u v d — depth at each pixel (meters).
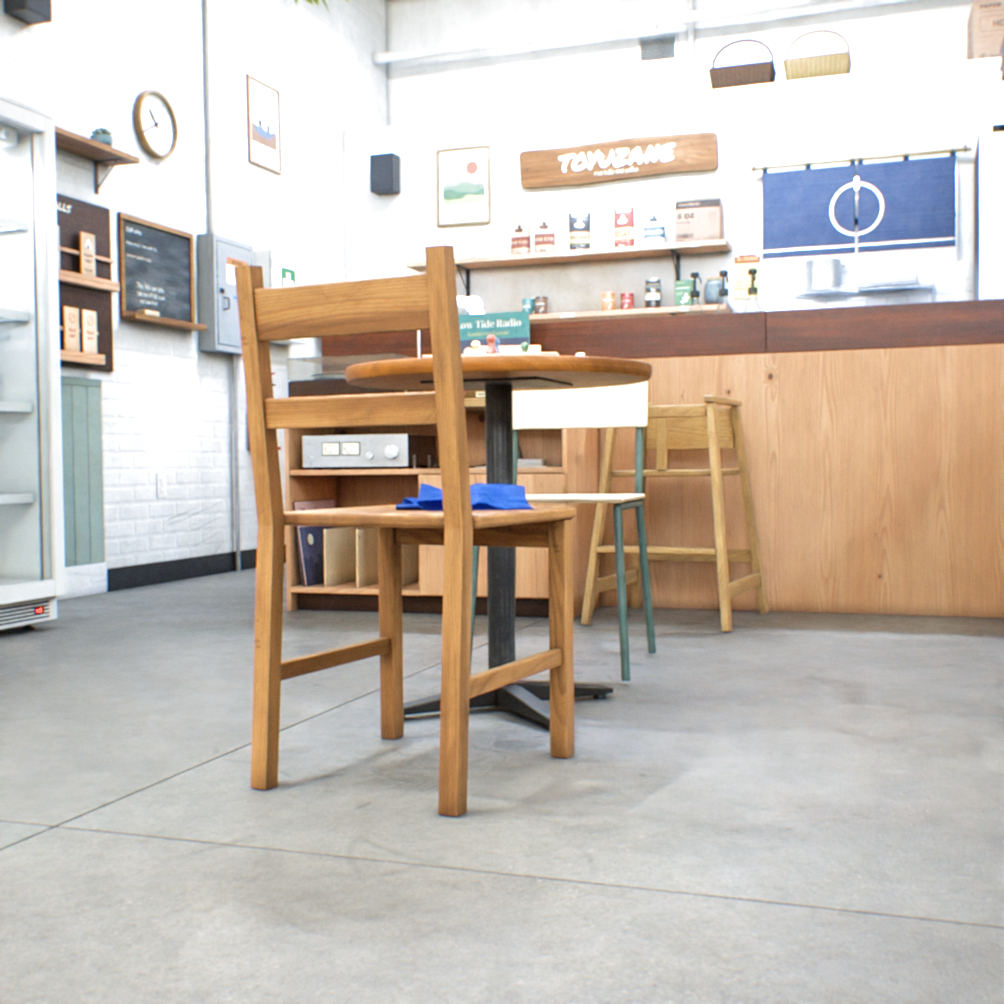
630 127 6.817
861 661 3.224
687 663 3.224
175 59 5.754
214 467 6.060
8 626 3.882
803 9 7.134
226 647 3.609
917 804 1.889
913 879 1.554
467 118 7.135
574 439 4.206
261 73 6.498
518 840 1.732
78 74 5.096
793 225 6.496
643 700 2.733
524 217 6.925
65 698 2.842
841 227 6.415
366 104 7.717
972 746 2.264
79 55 5.103
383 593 2.370
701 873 1.585
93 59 5.189
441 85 7.896
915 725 2.446
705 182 6.688
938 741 2.306
